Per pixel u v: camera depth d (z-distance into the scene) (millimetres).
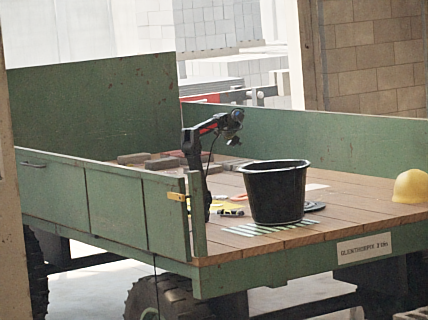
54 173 6105
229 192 6544
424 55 10381
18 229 2675
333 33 9949
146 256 5394
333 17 9936
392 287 5987
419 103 10464
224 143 8044
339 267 5350
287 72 11054
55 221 6185
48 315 7656
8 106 2642
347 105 10077
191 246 5223
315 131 7112
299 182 5469
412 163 6383
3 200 2652
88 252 9487
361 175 6746
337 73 10000
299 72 9858
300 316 5955
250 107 7698
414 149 6352
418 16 10385
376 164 6651
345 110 10071
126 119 8285
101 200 5655
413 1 10345
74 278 8628
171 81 8439
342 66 10020
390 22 10237
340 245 5343
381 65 10224
